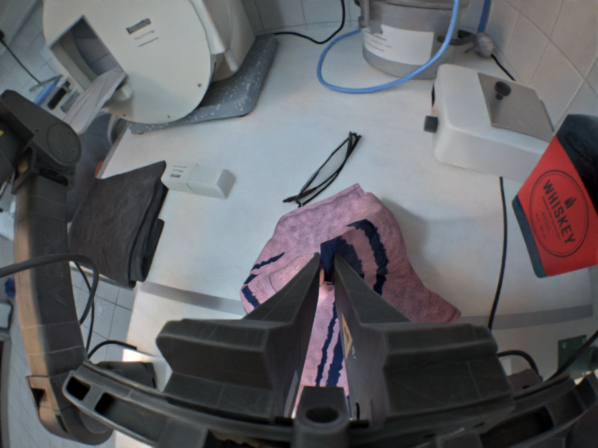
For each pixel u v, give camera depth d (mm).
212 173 314
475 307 208
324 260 112
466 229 244
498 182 257
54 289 150
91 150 686
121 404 52
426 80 358
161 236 324
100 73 312
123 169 416
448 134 239
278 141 353
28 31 385
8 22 290
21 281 132
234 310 259
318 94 383
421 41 290
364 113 346
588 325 152
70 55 256
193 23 219
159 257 309
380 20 292
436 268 235
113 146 463
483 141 222
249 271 276
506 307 198
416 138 309
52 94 521
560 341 157
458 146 244
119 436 204
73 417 107
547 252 178
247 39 425
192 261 296
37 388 112
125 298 1310
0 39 314
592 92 148
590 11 99
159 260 307
